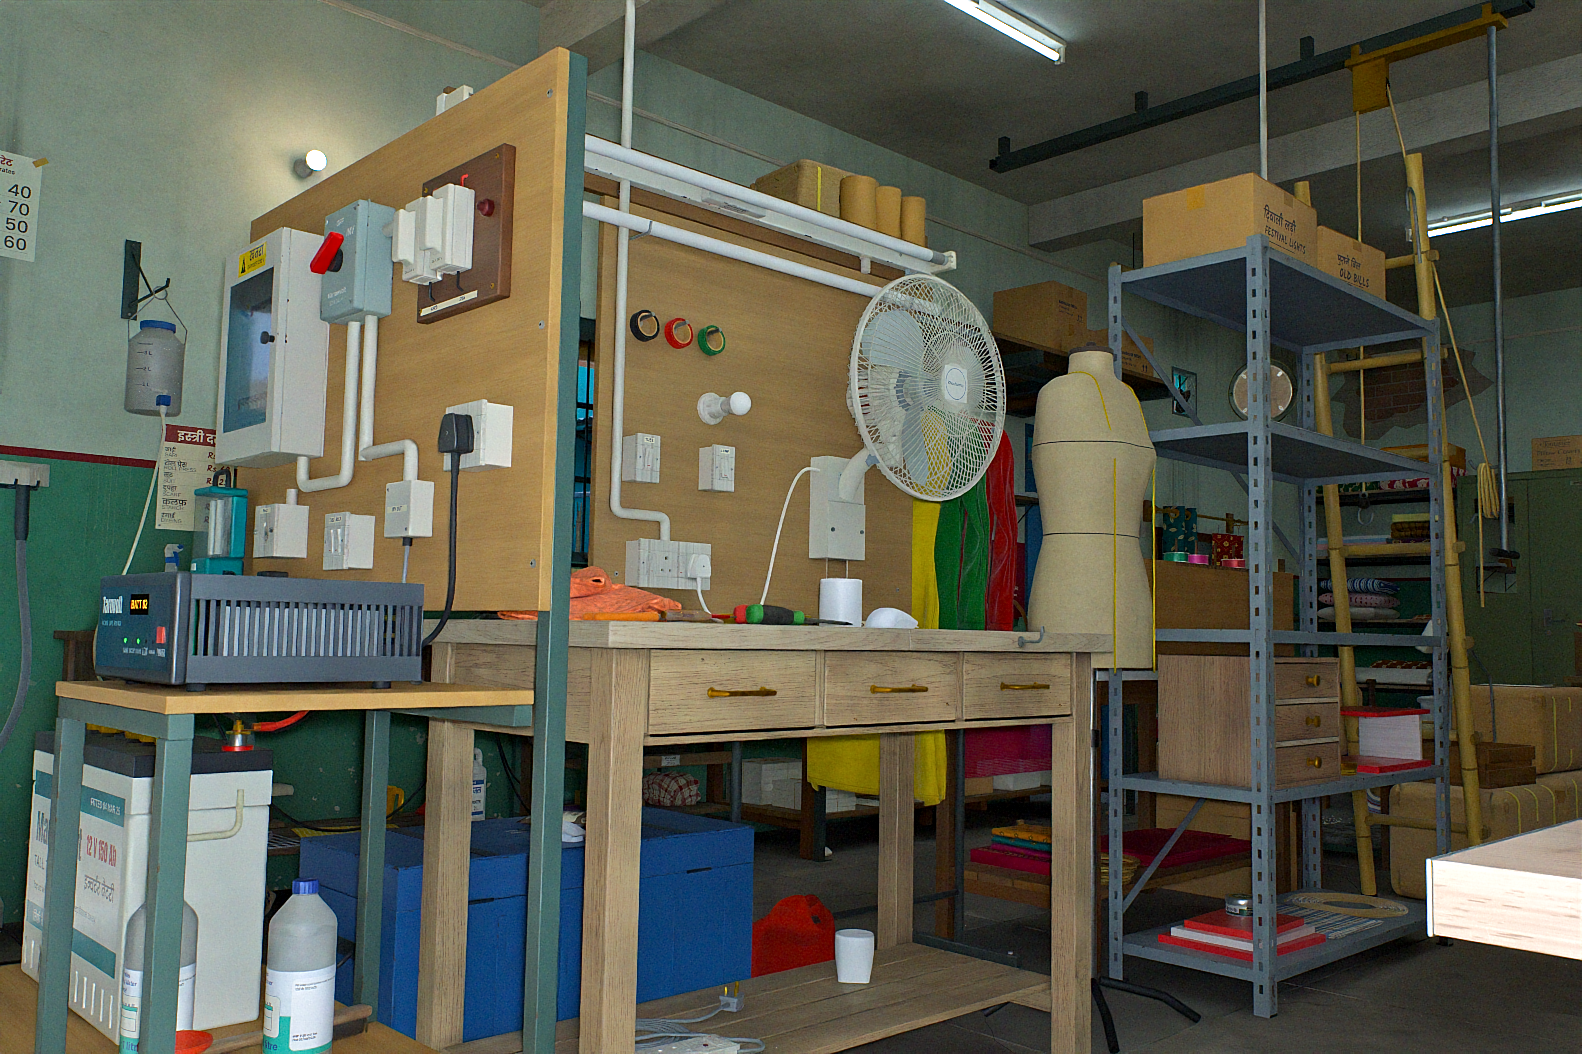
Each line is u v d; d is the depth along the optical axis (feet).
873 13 16.117
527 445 5.512
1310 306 11.809
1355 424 30.921
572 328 5.542
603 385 7.658
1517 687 15.159
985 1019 9.330
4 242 11.961
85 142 12.488
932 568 10.322
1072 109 18.911
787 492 8.654
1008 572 10.821
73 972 6.159
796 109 19.102
